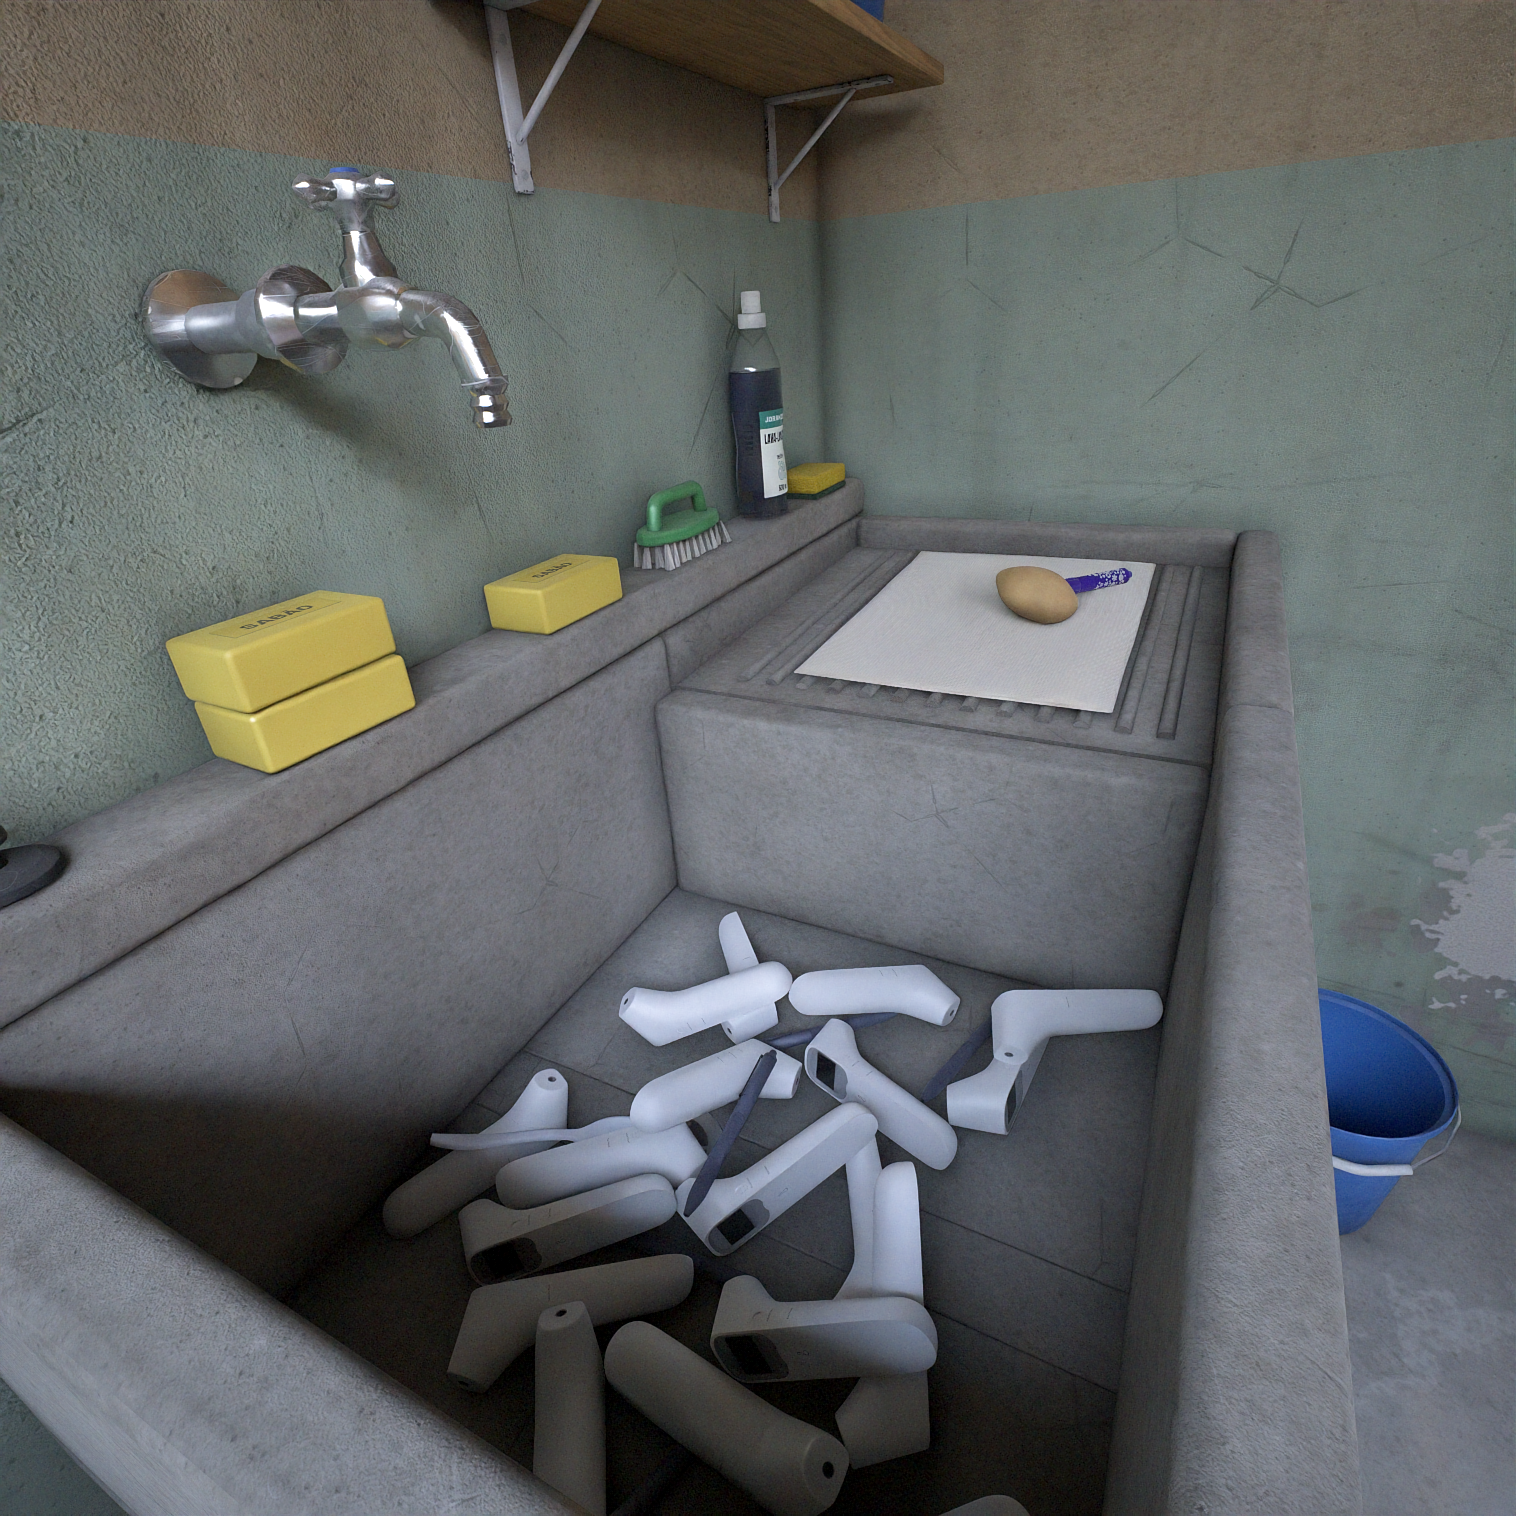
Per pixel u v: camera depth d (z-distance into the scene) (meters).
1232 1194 0.280
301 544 0.551
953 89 0.989
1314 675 1.088
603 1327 0.522
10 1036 0.389
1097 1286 0.525
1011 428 1.122
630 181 0.778
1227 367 0.987
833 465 1.138
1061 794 0.656
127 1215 0.301
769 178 0.986
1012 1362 0.490
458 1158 0.607
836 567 1.137
